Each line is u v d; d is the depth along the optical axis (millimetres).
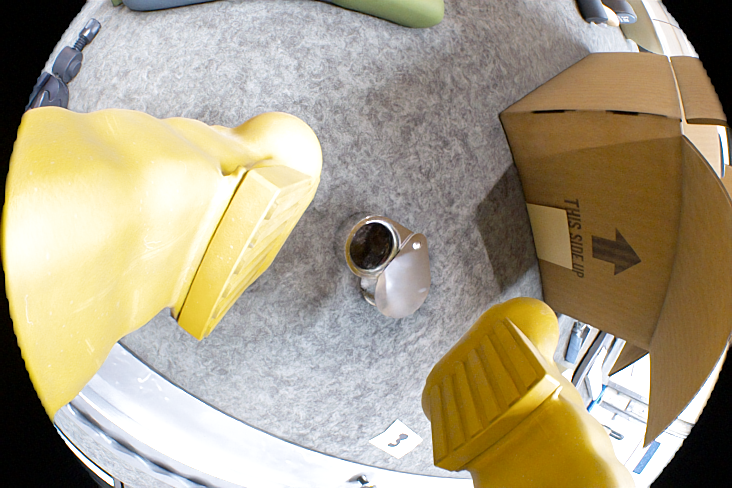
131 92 70
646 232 105
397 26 113
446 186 144
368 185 124
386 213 131
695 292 61
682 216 77
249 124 60
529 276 201
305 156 63
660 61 112
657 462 1226
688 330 64
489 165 156
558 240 169
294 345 123
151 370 89
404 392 163
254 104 95
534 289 209
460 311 169
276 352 120
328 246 121
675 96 69
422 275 130
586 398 530
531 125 137
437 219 145
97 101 62
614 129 94
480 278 171
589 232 144
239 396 114
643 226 105
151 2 53
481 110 146
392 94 120
